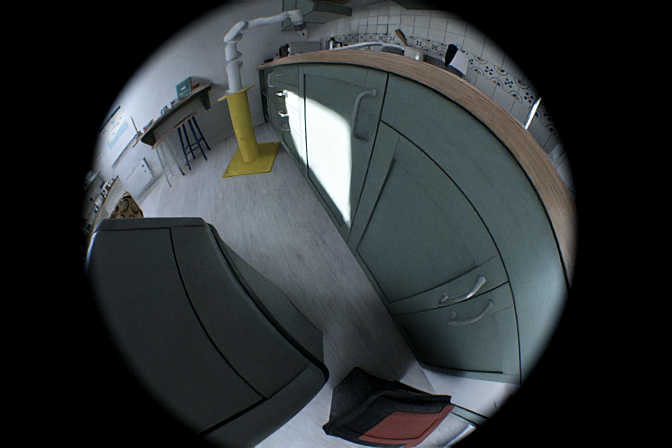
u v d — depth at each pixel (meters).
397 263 0.471
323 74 0.333
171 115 0.715
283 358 0.137
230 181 1.173
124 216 0.201
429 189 0.259
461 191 0.194
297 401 0.087
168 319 0.073
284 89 0.654
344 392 0.388
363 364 0.605
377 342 0.670
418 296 0.402
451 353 0.276
